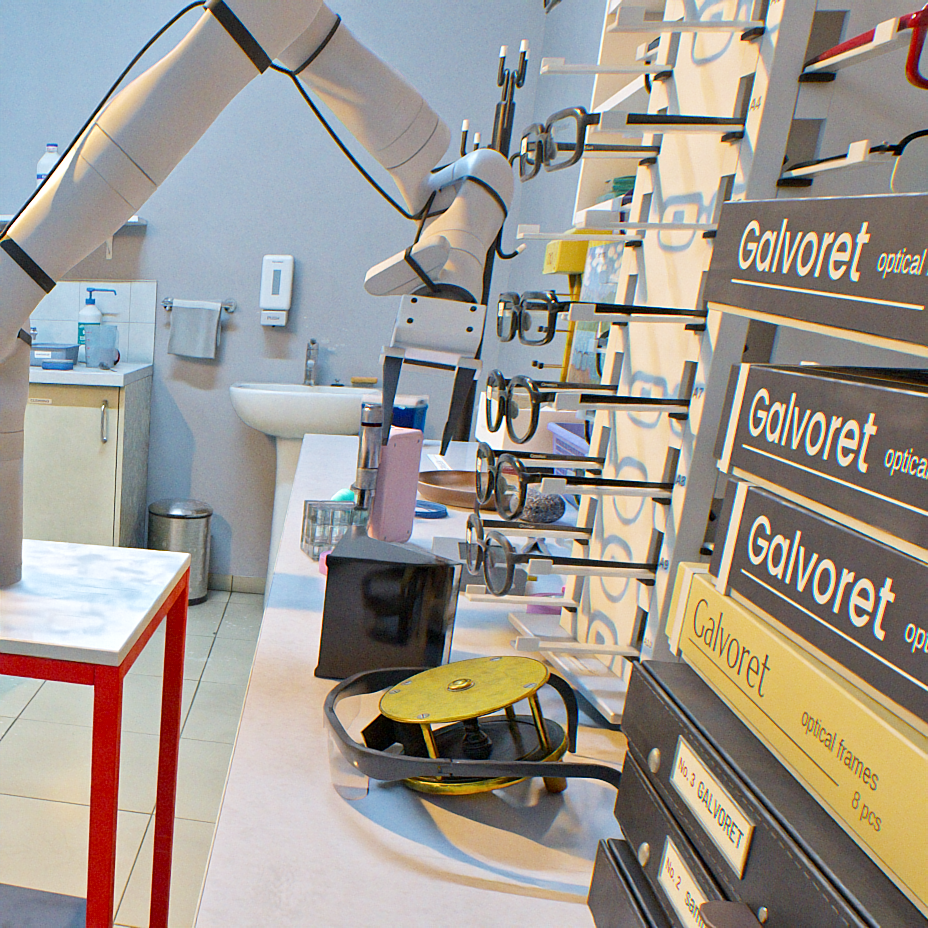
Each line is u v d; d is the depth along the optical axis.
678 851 0.418
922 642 0.300
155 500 4.240
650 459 0.769
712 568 0.457
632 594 0.786
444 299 1.043
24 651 1.013
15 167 4.009
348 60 1.047
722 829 0.370
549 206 3.095
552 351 2.858
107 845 1.047
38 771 2.618
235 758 0.695
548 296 0.717
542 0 3.449
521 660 0.660
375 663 0.828
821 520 0.366
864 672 0.329
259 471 4.105
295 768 0.683
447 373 1.062
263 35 0.972
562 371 2.103
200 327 3.929
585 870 0.567
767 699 0.388
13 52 3.894
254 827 0.605
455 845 0.590
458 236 1.069
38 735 2.831
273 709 0.780
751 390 0.440
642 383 0.789
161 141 1.014
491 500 1.533
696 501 0.715
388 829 0.606
